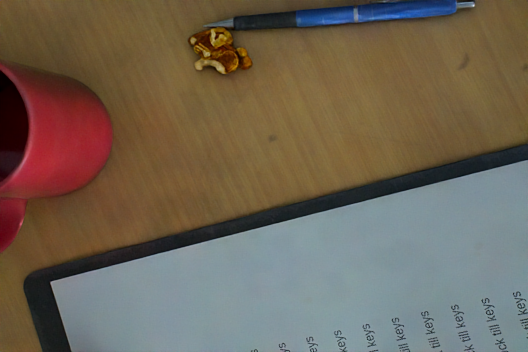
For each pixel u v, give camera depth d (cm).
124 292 48.0
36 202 49.6
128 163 48.4
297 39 46.4
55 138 41.3
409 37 45.2
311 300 45.9
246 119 47.0
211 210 47.5
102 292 48.3
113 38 48.6
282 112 46.6
